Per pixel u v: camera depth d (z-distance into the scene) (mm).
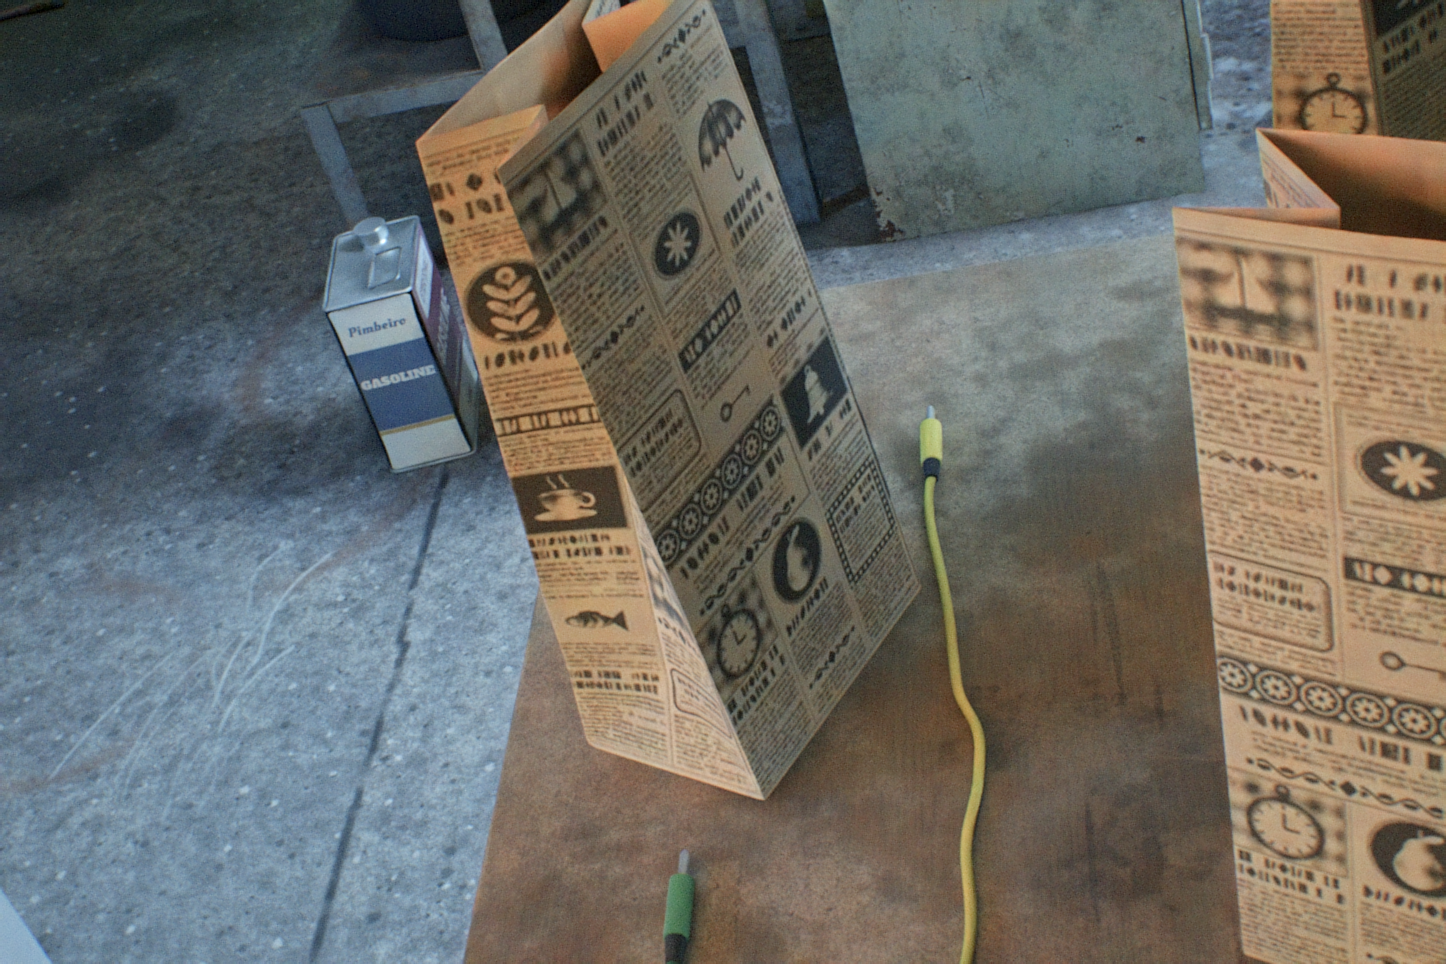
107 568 2482
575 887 742
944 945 682
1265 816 609
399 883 1951
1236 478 544
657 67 667
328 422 2622
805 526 757
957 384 928
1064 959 665
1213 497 553
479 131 640
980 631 798
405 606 2287
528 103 684
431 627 2247
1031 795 725
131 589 2436
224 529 2488
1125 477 850
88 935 1989
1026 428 891
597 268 650
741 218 710
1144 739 733
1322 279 494
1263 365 519
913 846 720
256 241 3064
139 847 2074
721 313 704
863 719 776
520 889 748
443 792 2037
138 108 3573
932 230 2627
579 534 733
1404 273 480
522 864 758
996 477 870
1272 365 517
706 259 694
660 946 711
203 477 2590
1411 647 540
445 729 2110
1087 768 729
